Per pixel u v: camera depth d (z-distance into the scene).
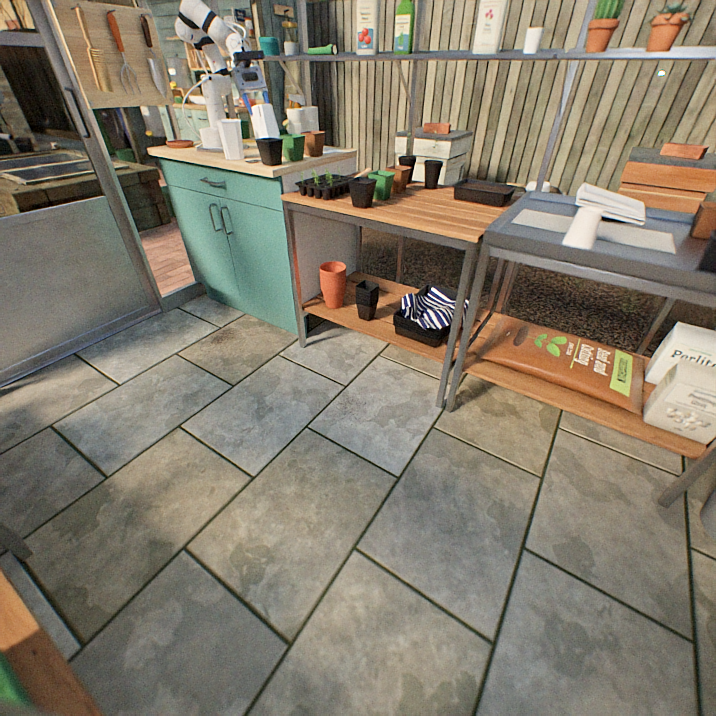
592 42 1.131
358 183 1.323
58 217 1.712
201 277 2.236
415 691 0.895
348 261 2.162
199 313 2.278
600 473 1.395
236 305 2.291
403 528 1.216
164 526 1.211
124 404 1.649
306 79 1.834
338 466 1.404
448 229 1.211
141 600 1.041
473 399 1.705
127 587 1.066
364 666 0.931
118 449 1.453
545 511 1.270
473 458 1.442
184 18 1.492
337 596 1.055
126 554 1.139
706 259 0.938
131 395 1.695
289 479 1.356
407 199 1.497
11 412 1.603
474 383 1.794
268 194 1.579
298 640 0.972
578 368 1.396
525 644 0.971
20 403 1.647
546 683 0.910
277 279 1.843
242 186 1.640
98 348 1.978
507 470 1.400
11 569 1.100
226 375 1.817
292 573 1.102
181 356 1.939
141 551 1.147
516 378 1.454
